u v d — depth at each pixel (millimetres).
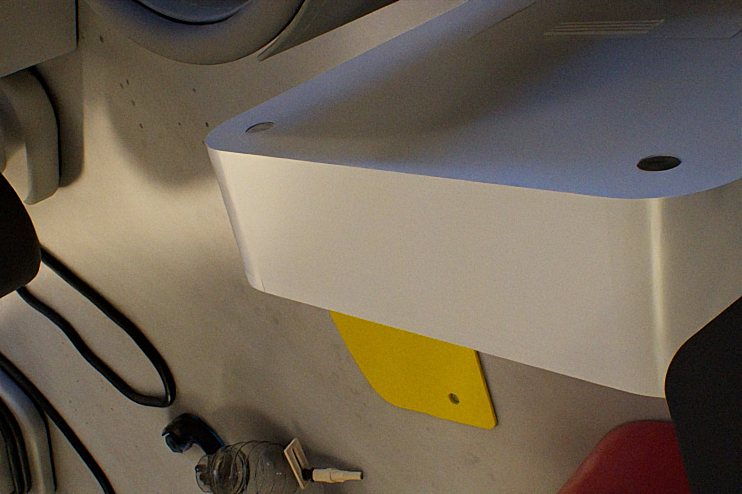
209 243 461
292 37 139
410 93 175
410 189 138
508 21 210
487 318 141
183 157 438
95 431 727
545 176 125
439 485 426
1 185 445
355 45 324
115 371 634
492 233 131
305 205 158
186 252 482
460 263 139
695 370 94
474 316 142
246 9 139
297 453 485
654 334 121
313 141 161
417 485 439
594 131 136
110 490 766
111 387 655
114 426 691
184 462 630
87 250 567
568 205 119
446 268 141
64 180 540
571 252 123
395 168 140
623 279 119
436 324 150
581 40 182
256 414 519
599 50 173
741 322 91
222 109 398
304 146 159
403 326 156
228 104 393
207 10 158
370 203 146
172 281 509
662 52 164
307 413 478
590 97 150
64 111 498
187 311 515
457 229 135
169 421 612
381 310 158
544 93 157
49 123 495
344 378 437
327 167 149
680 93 143
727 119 129
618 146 129
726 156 118
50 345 700
